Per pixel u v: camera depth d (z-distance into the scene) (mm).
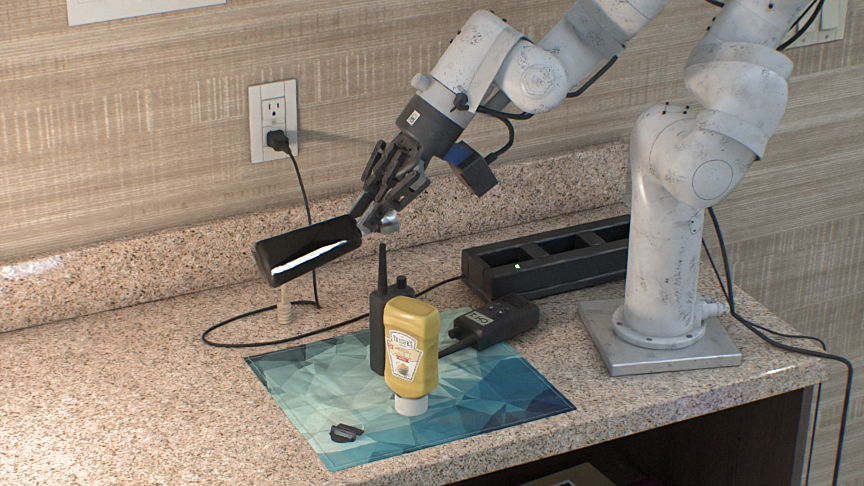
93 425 2191
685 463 2723
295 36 2416
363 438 2165
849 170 2977
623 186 2751
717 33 2184
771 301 3032
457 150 2169
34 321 2409
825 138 2922
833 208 3000
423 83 2121
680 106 2235
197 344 2370
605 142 2726
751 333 2398
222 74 2394
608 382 2284
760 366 2320
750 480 2561
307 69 2446
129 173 2398
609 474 2848
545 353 2350
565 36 2193
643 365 2295
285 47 2417
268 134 2451
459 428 2185
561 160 2677
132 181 2405
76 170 2362
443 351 2309
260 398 2249
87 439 2163
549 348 2362
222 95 2407
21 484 2076
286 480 2086
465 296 2491
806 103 2870
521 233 2669
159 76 2355
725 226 2910
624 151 2722
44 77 2285
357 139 2531
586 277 2500
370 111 2520
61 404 2235
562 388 2271
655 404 2241
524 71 2092
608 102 2695
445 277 2542
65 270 2395
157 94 2365
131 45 2318
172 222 2460
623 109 2714
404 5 2468
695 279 2314
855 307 3130
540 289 2474
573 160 2687
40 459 2124
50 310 2412
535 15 2569
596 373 2304
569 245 2551
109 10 2282
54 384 2278
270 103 2437
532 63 2092
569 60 2197
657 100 2734
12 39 2244
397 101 2532
